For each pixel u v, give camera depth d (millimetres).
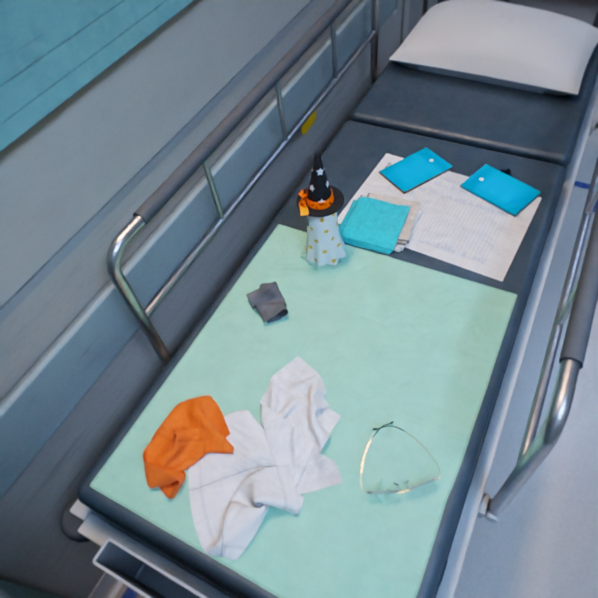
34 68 735
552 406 666
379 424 945
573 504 1517
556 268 2053
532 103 1505
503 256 1163
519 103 1510
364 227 1225
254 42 1273
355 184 1356
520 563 1436
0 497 952
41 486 1078
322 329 1084
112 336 1097
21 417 938
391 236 1199
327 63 1620
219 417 968
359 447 922
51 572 1201
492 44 1528
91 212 970
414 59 1632
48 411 995
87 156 920
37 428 982
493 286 1115
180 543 850
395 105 1558
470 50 1552
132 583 734
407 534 828
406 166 1368
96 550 1345
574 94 1472
